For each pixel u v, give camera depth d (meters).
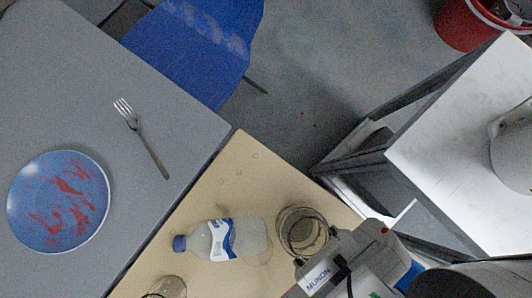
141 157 0.535
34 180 0.517
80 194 0.518
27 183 0.514
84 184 0.521
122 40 0.870
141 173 0.530
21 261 0.505
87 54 0.570
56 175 0.524
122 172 0.530
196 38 0.897
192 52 0.885
